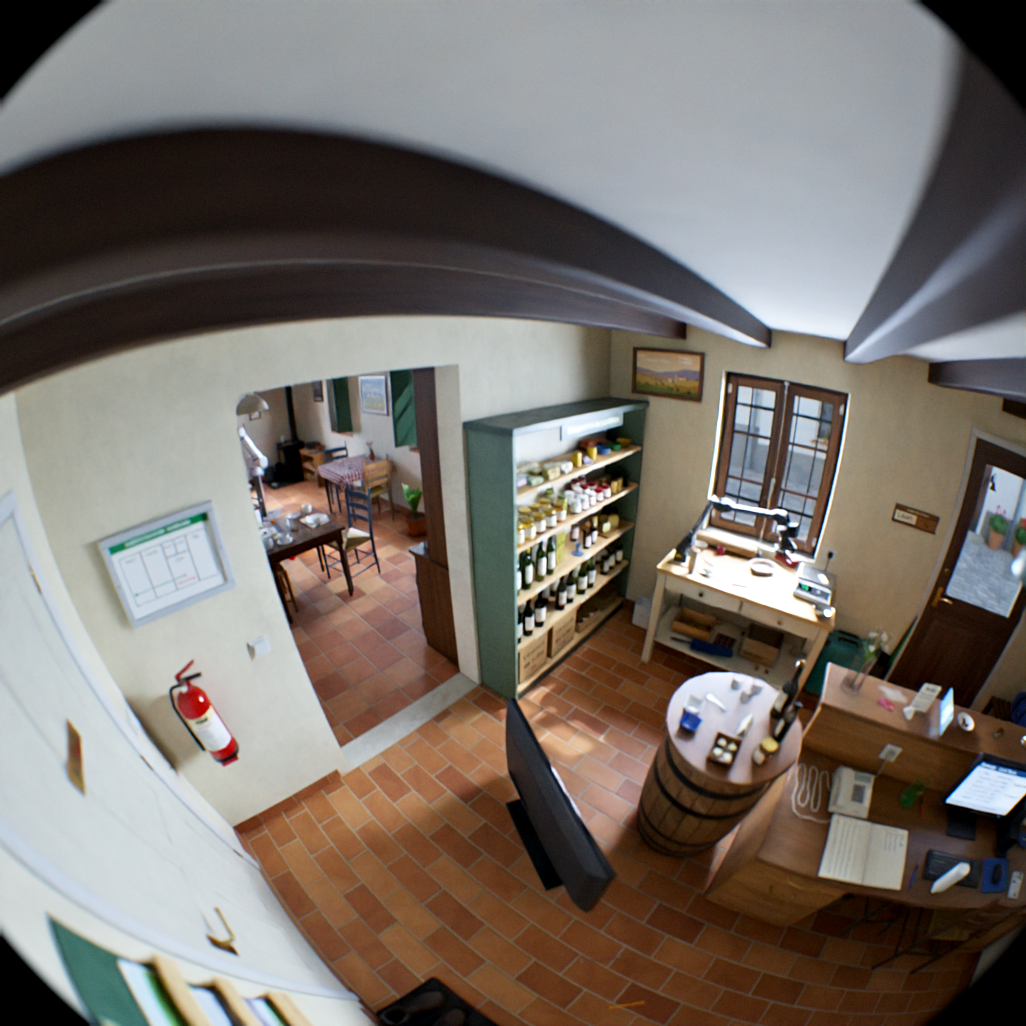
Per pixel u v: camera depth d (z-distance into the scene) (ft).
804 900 2.667
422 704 8.606
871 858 2.286
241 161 0.668
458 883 4.782
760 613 7.285
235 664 4.710
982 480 4.411
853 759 3.717
